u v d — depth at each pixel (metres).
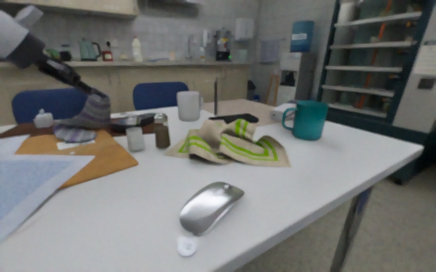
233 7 3.201
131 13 2.265
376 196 1.449
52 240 0.237
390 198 1.428
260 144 0.502
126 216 0.274
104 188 0.333
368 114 1.639
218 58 3.068
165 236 0.243
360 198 0.576
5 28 0.350
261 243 0.238
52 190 0.315
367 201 0.574
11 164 0.387
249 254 0.232
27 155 0.424
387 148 0.490
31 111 1.001
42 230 0.251
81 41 2.144
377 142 0.526
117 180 0.355
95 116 0.540
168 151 0.465
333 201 0.310
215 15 3.093
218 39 2.979
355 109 1.735
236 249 0.227
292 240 1.091
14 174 0.355
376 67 1.598
